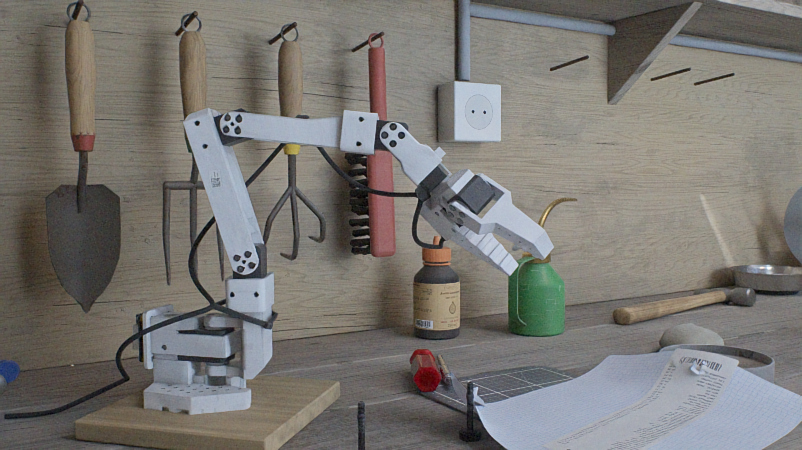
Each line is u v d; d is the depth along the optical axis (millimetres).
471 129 1066
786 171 1544
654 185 1337
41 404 698
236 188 631
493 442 594
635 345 939
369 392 738
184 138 904
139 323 656
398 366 841
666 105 1343
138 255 883
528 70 1174
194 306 920
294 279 987
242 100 938
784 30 1321
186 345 645
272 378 728
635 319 1069
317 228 1001
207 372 649
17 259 816
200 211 918
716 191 1428
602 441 582
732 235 1461
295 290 989
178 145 900
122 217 871
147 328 613
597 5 1135
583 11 1176
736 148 1454
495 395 714
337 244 1017
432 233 1096
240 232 623
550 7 1148
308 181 990
